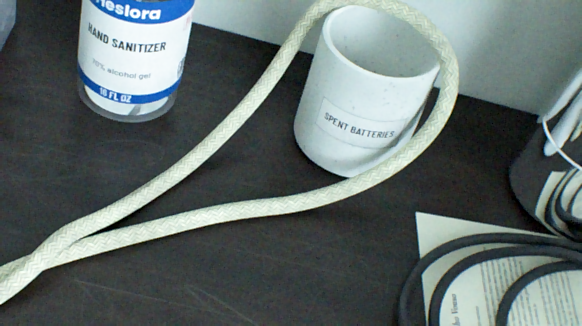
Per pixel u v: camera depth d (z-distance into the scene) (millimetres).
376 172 624
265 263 595
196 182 634
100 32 615
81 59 648
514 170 667
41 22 724
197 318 558
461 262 611
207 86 703
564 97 620
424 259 608
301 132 663
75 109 664
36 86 674
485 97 746
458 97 741
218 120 679
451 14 704
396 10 622
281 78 723
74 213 599
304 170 658
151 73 632
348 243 617
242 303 571
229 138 668
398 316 564
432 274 610
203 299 568
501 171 689
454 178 676
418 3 704
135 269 576
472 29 708
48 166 623
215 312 563
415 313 586
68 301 552
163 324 551
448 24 710
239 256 595
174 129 666
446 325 583
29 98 664
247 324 560
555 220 639
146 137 656
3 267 549
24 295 550
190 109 683
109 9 599
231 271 586
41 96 668
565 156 619
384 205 647
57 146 637
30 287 554
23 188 606
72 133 647
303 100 658
